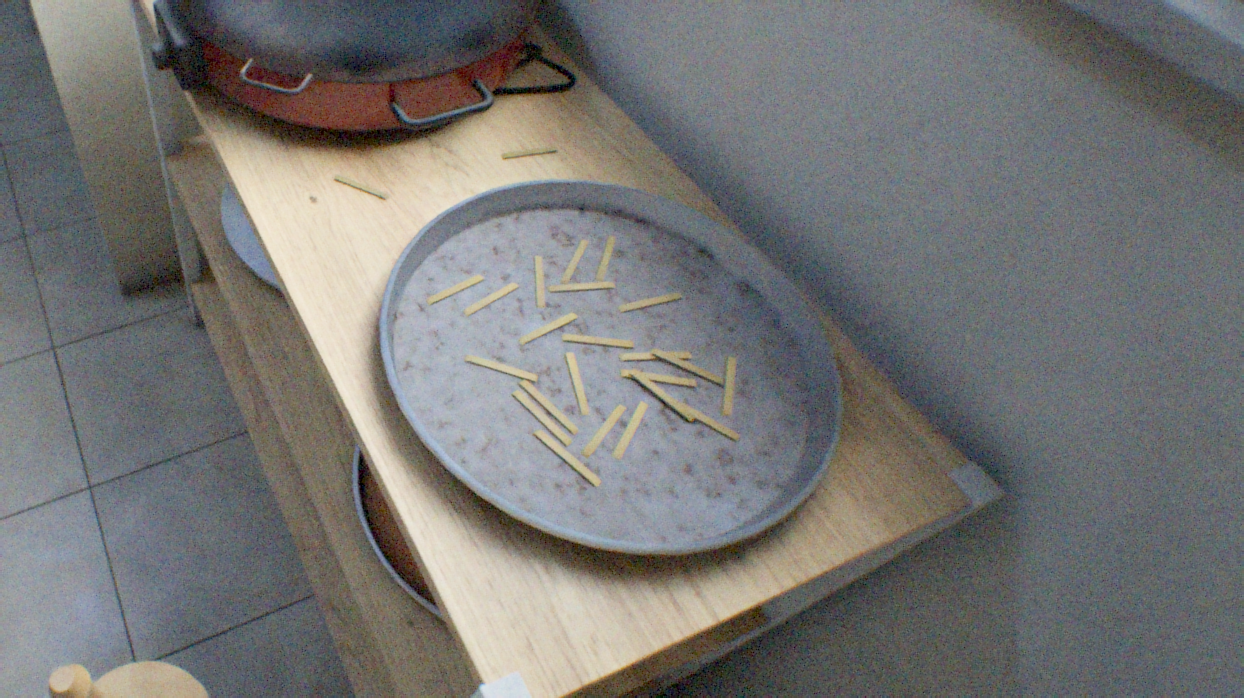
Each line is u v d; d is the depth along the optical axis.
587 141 0.791
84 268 1.692
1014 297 0.538
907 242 0.597
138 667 0.791
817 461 0.556
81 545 1.331
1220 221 0.428
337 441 0.934
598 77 0.869
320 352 0.643
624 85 0.834
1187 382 0.463
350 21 0.712
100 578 1.298
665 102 0.786
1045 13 0.473
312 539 1.188
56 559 1.317
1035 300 0.526
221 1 0.745
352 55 0.704
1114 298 0.484
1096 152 0.470
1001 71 0.504
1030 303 0.530
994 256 0.542
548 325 0.651
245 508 1.368
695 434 0.593
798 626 0.840
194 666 1.217
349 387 0.623
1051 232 0.505
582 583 0.531
